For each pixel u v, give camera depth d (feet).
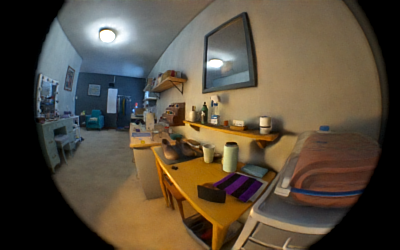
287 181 0.403
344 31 0.518
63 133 1.911
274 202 0.489
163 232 1.160
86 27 2.209
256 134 1.519
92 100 9.123
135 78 13.870
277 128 1.592
